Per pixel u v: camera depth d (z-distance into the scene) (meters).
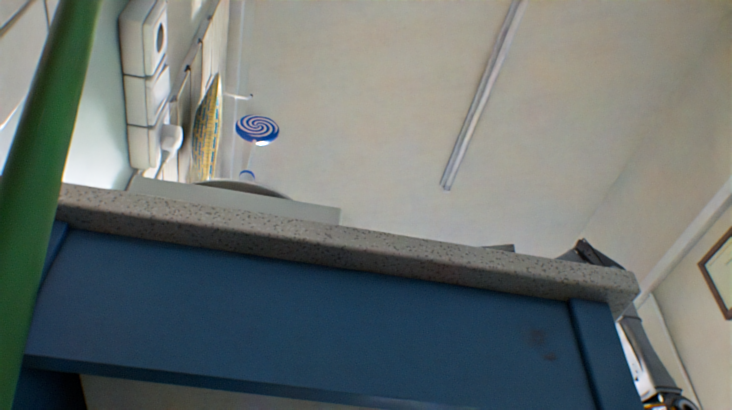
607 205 2.903
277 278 0.520
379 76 2.483
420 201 2.978
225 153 1.965
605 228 2.887
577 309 0.558
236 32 1.663
